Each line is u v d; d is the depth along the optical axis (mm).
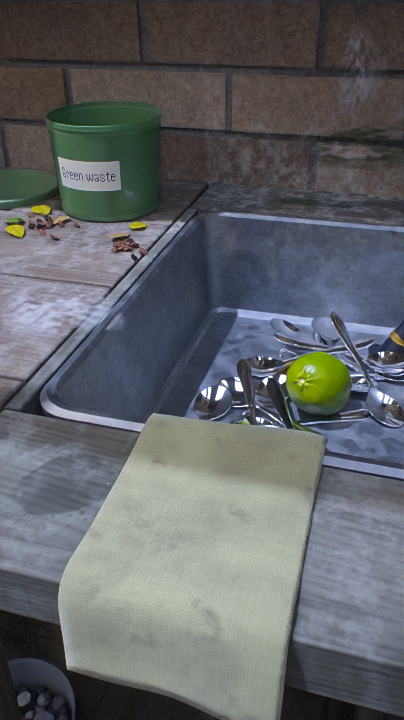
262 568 327
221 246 767
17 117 920
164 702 1165
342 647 294
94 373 517
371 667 292
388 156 803
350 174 829
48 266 641
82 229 720
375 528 351
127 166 706
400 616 306
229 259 771
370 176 824
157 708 1157
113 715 920
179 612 307
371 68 762
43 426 430
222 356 718
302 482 377
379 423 615
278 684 300
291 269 755
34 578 332
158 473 384
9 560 338
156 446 403
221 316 794
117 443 414
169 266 656
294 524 352
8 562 337
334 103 791
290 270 756
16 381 474
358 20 741
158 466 389
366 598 315
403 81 758
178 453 398
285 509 361
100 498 374
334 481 382
